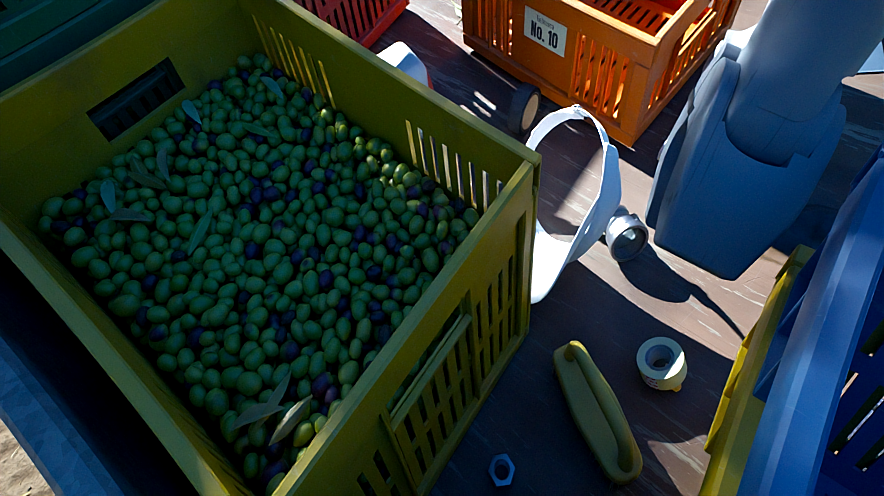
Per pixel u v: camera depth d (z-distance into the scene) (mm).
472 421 657
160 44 670
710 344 692
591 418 618
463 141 532
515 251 555
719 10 863
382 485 510
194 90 724
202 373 508
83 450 387
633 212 806
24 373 424
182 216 613
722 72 384
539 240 795
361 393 380
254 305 543
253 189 615
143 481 454
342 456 392
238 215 601
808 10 350
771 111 369
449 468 645
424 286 526
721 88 379
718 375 671
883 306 395
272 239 576
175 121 700
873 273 304
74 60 613
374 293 538
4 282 676
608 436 607
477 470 641
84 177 667
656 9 1007
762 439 289
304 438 465
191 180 640
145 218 605
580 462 634
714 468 366
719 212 386
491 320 591
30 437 394
